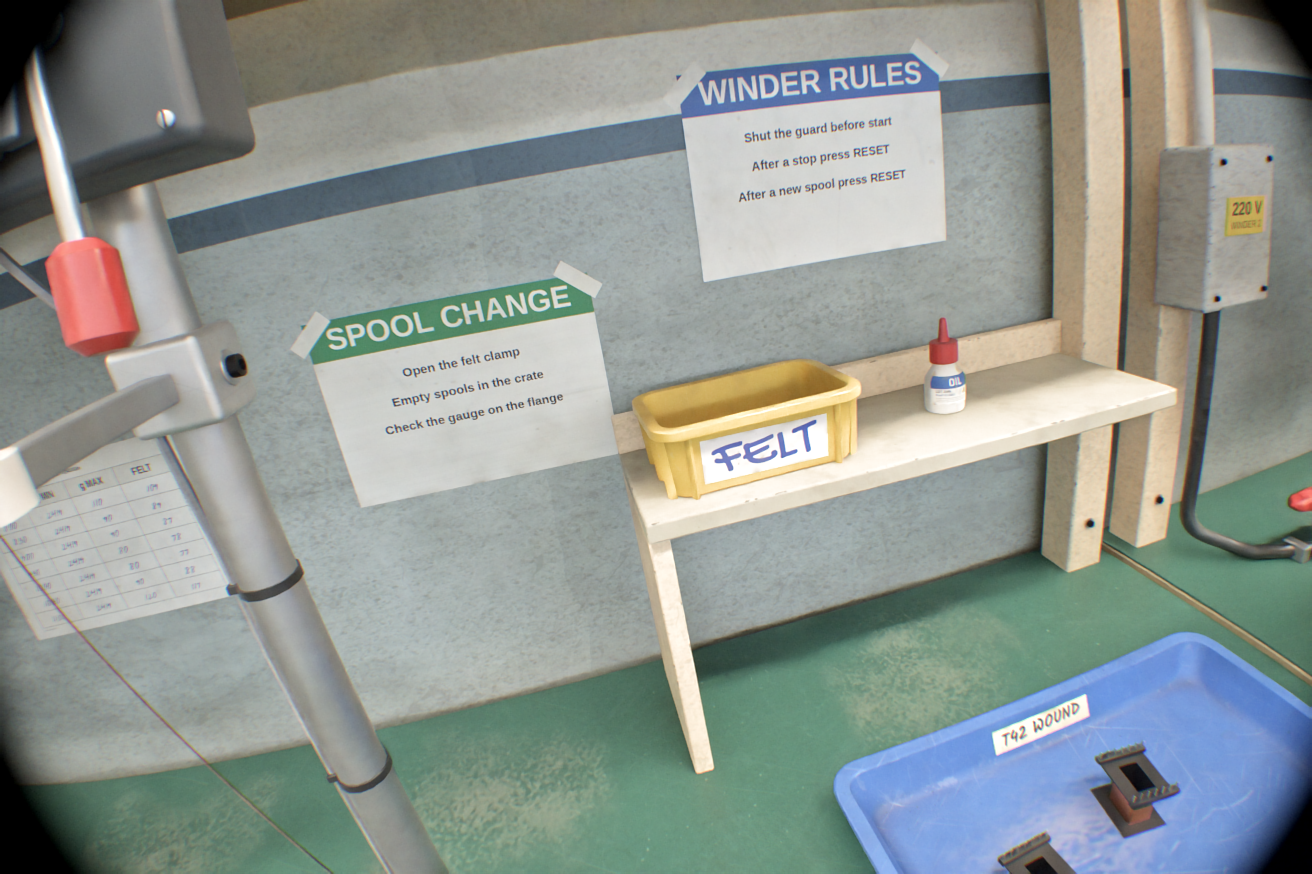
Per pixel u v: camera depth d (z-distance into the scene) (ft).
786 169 1.566
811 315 1.707
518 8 1.342
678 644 1.366
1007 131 1.646
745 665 1.830
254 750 1.805
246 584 0.715
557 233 1.516
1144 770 1.148
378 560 1.690
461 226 1.469
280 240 1.398
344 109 1.339
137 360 0.599
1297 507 1.630
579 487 1.736
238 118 0.516
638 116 1.466
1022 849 1.058
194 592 1.610
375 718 1.847
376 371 1.530
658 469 1.412
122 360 0.596
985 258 1.753
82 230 0.389
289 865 1.387
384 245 1.448
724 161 1.532
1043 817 1.214
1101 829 1.155
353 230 1.424
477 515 1.704
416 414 1.582
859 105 1.548
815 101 1.525
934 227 1.689
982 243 1.737
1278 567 1.721
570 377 1.628
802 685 1.718
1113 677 1.416
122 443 1.454
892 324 1.762
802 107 1.524
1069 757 1.331
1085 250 1.594
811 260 1.653
